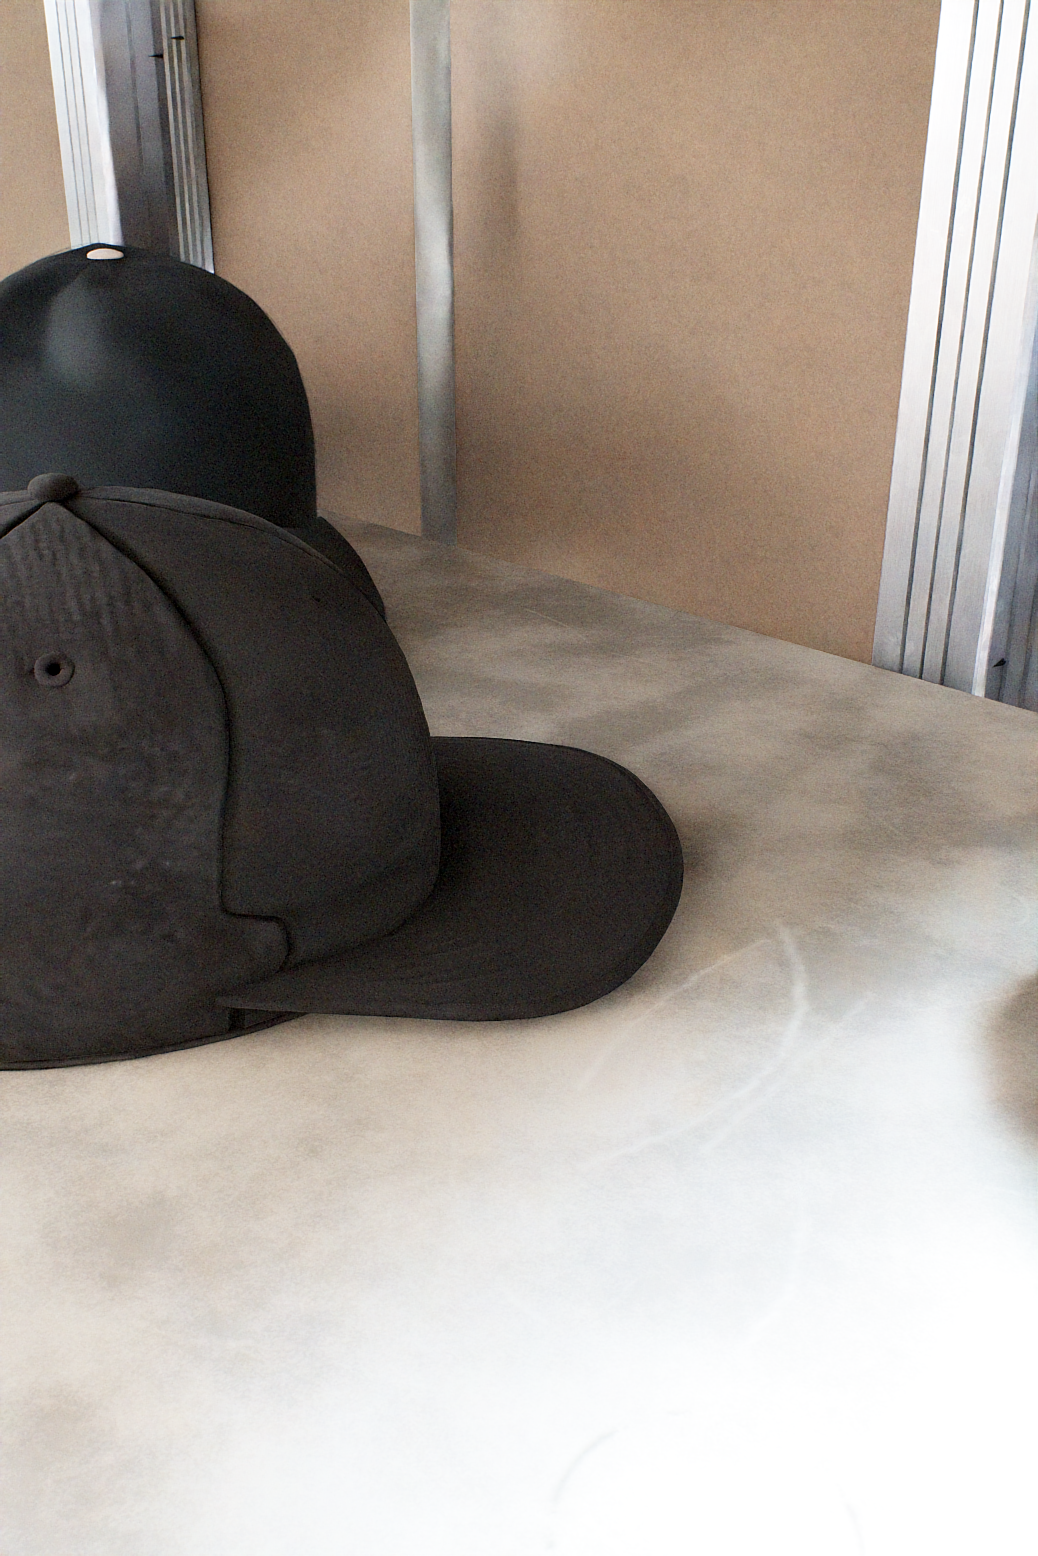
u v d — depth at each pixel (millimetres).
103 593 364
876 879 466
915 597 627
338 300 932
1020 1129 357
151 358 631
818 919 444
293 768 372
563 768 501
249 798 366
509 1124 358
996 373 574
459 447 896
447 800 484
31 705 347
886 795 520
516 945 407
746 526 769
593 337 801
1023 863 476
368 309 915
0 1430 278
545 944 408
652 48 724
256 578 387
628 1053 384
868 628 736
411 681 425
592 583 854
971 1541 257
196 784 359
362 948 400
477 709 589
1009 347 568
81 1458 273
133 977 367
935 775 534
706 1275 314
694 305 751
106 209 942
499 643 656
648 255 761
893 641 640
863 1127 357
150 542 385
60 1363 293
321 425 978
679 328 761
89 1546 256
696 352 759
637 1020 397
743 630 671
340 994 382
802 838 491
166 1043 381
